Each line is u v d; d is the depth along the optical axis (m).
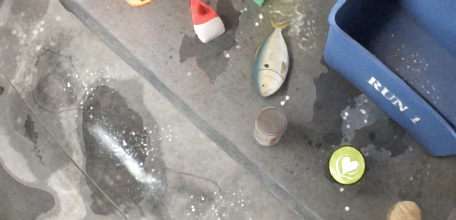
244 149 0.879
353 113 0.892
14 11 2.038
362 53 0.723
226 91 0.918
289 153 0.872
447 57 0.917
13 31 1.998
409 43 0.931
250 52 0.943
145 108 1.834
